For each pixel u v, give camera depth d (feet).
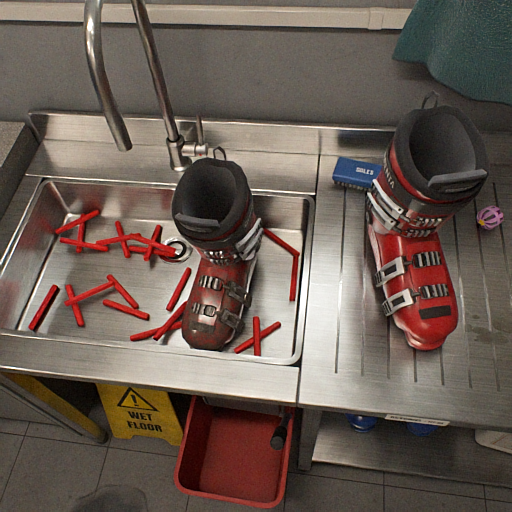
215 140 3.779
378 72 3.202
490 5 2.398
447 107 2.325
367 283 3.130
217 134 3.722
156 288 3.672
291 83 3.368
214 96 3.556
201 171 2.822
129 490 5.162
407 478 5.056
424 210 2.337
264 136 3.673
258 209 3.727
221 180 2.941
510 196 3.430
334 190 3.559
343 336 2.947
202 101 3.611
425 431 4.457
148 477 5.219
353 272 3.180
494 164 3.596
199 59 3.306
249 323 3.469
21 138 3.938
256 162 3.756
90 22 2.192
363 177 3.463
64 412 4.422
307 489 5.060
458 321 2.952
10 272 3.442
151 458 5.321
